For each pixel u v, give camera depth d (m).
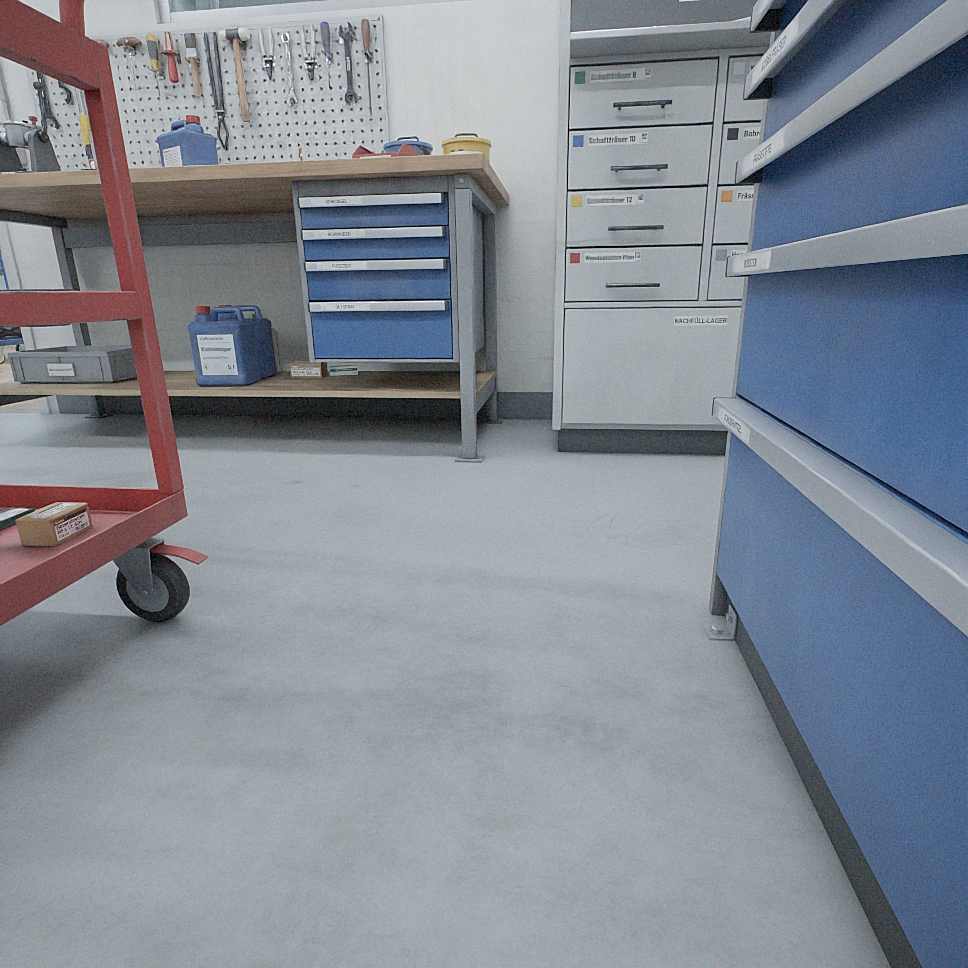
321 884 0.567
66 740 0.757
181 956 0.507
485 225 2.337
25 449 2.228
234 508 1.577
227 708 0.812
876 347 0.499
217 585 1.158
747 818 0.632
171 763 0.717
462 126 2.322
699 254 1.803
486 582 1.154
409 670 0.888
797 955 0.501
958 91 0.401
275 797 0.666
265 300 2.623
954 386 0.397
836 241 0.501
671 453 2.042
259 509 1.567
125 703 0.824
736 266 0.800
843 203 0.566
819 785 0.632
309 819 0.638
